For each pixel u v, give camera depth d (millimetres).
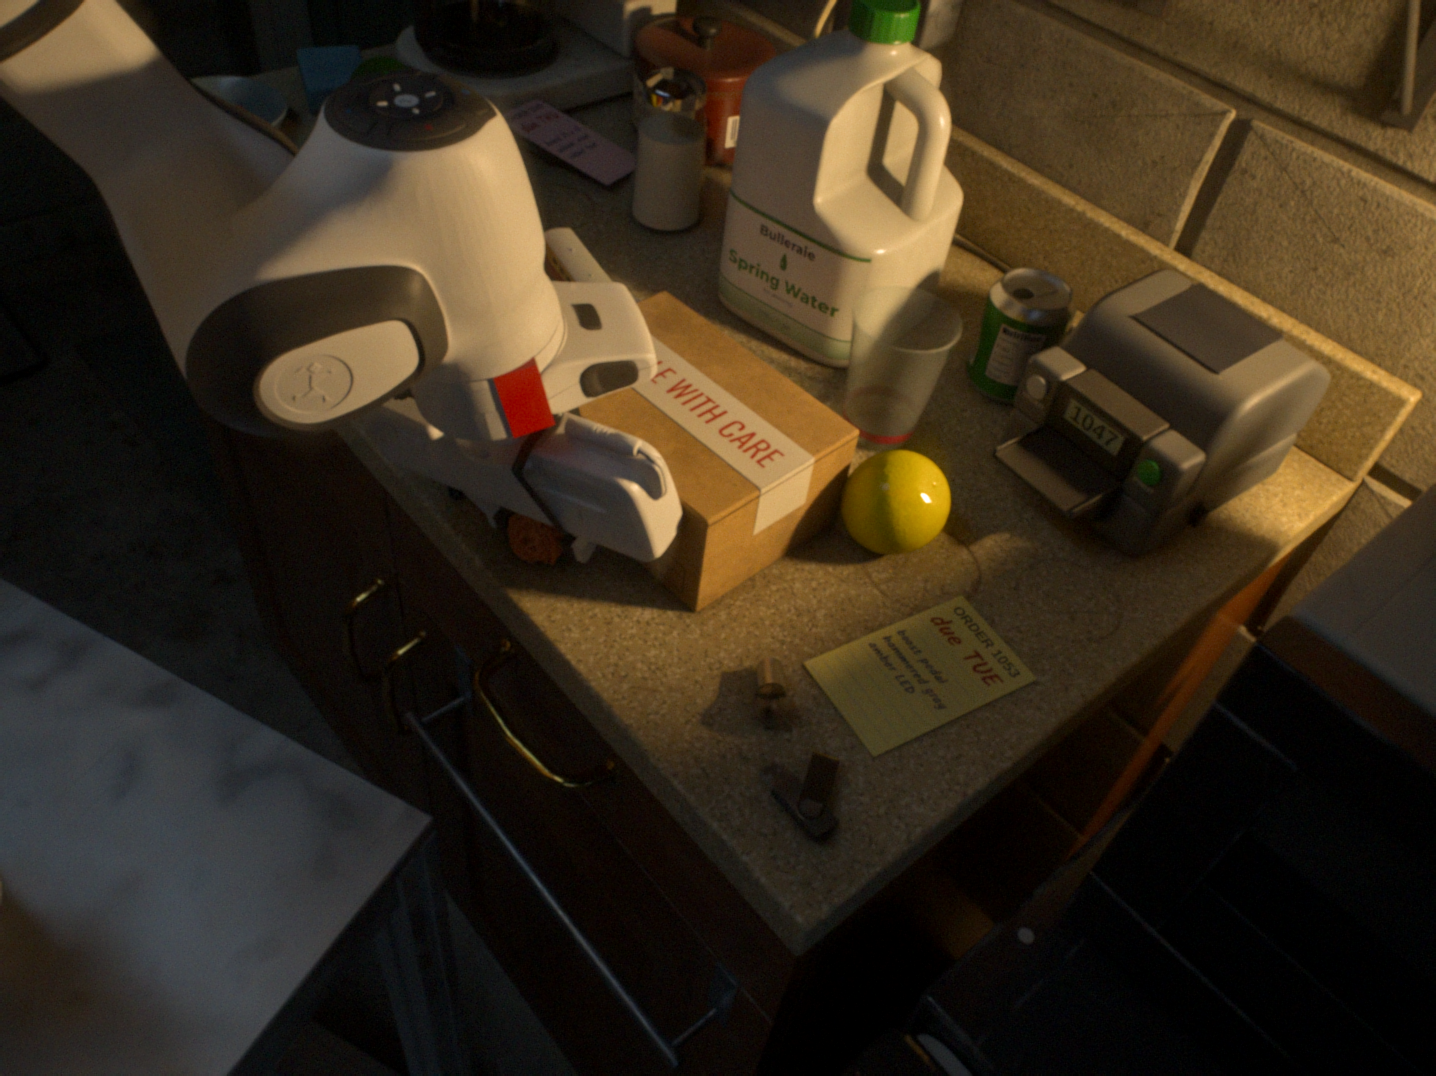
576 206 1047
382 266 494
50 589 1801
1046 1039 625
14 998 646
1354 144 799
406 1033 966
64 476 1968
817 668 707
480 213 502
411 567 949
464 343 552
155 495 1959
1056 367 787
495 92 1103
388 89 495
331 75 1115
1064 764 869
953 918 983
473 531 760
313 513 1154
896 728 682
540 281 566
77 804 730
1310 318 874
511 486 679
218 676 1721
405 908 768
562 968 1135
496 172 500
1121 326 783
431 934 850
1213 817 540
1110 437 763
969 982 643
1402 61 704
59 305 2282
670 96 941
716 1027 847
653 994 941
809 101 799
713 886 734
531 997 1298
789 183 837
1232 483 810
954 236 1075
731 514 683
